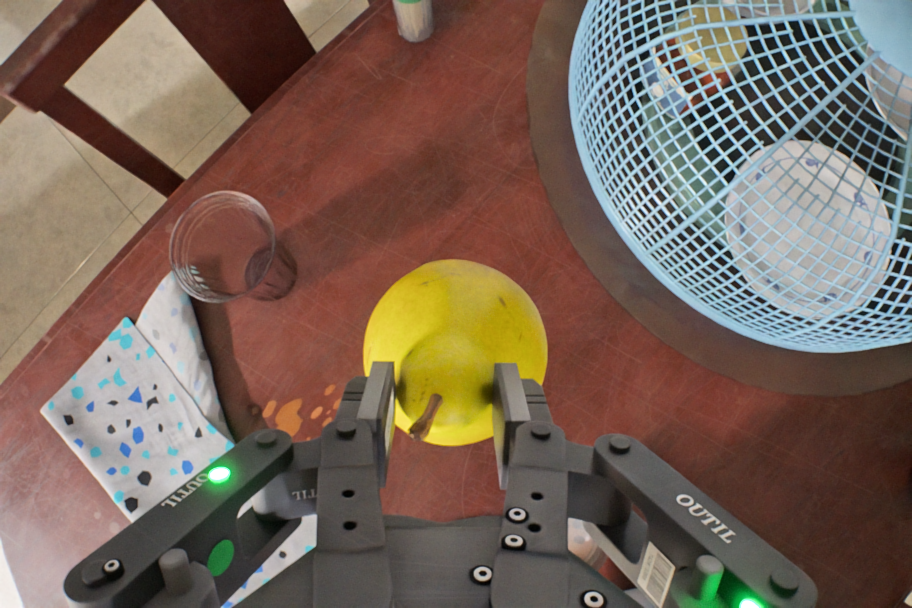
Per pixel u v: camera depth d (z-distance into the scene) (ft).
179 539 0.322
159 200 4.566
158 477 1.782
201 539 0.340
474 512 1.765
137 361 1.852
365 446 0.426
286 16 2.119
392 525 0.354
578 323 1.840
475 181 1.915
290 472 0.418
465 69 1.975
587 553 1.535
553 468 0.404
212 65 2.015
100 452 1.796
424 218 1.902
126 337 1.866
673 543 0.352
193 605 0.304
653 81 1.717
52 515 1.793
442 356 0.573
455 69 1.976
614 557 0.415
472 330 0.615
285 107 1.974
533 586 0.271
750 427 1.776
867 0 1.236
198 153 4.614
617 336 1.830
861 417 1.768
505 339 0.629
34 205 4.601
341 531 0.316
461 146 1.934
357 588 0.267
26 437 1.833
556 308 1.848
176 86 4.712
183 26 1.827
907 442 1.750
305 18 4.766
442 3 2.016
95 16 1.533
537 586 0.271
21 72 1.466
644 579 0.381
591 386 1.811
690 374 1.806
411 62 1.984
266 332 1.863
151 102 4.699
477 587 0.303
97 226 4.552
